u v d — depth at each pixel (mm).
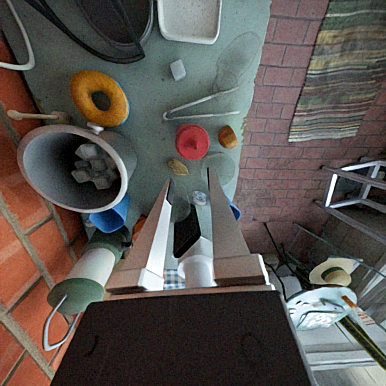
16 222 276
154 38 283
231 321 59
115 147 255
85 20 266
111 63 291
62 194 269
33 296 310
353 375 1278
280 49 1009
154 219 128
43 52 278
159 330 65
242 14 284
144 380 58
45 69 287
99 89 283
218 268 78
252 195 1498
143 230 123
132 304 77
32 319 312
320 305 1141
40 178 248
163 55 294
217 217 105
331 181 1365
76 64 287
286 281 1847
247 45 303
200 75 314
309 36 1004
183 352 58
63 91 302
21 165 225
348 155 1422
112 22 265
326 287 1042
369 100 1215
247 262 75
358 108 1234
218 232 96
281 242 1862
